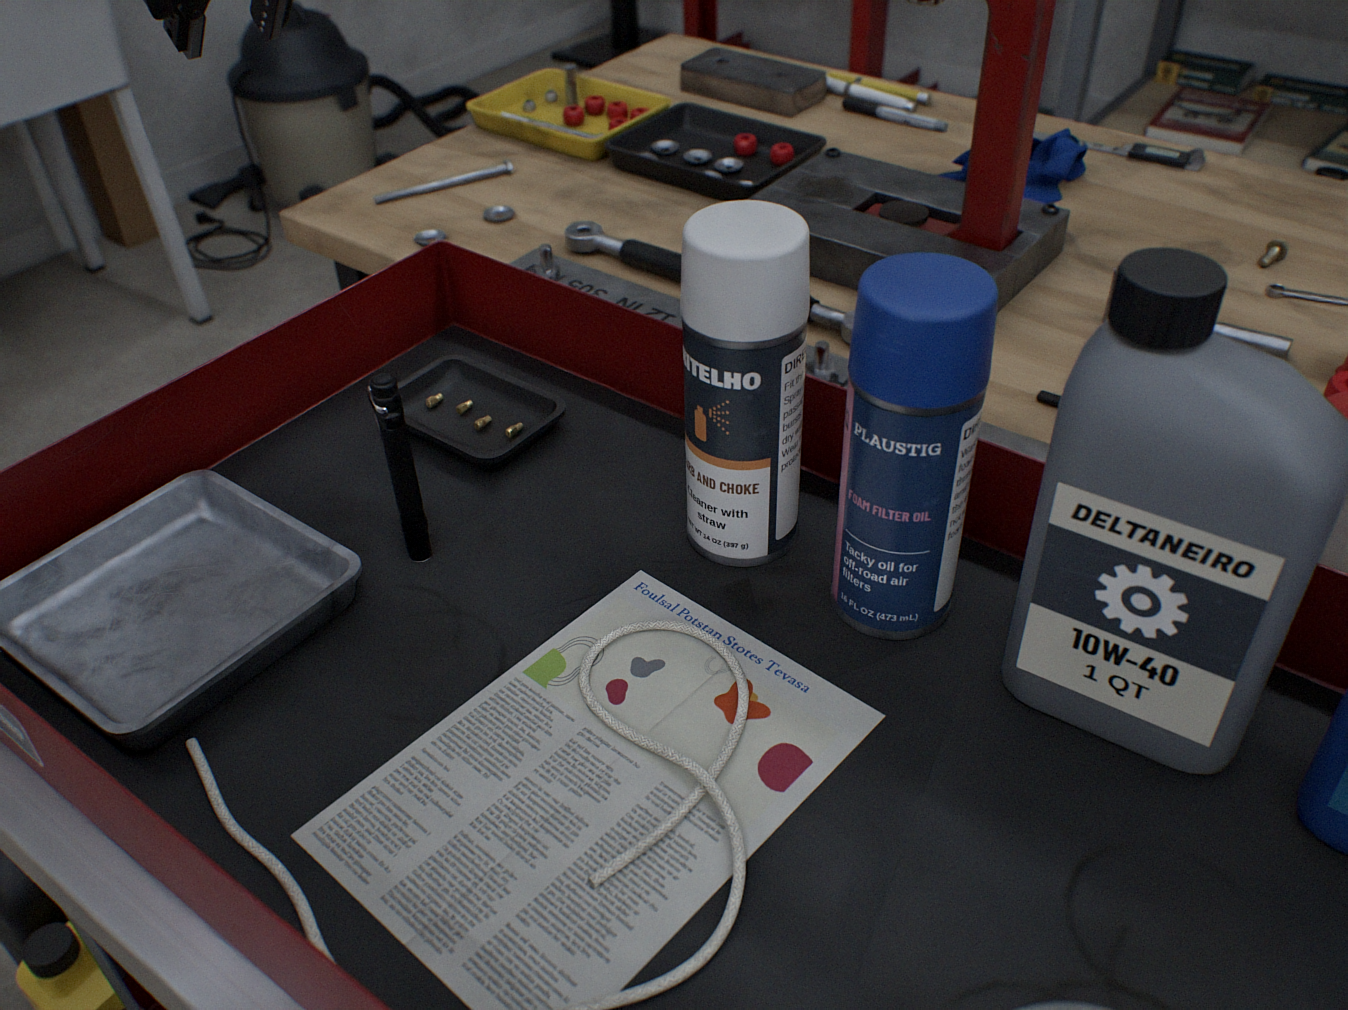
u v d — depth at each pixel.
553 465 0.763
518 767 0.576
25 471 0.674
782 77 1.471
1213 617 0.502
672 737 0.588
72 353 2.487
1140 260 0.468
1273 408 0.453
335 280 2.701
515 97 1.479
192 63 2.936
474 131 1.436
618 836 0.544
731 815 0.543
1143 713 0.552
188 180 3.034
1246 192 1.251
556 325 0.835
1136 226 1.198
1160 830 0.539
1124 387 0.472
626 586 0.673
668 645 0.637
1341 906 0.508
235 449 0.787
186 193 3.043
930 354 0.522
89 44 2.133
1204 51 3.005
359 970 0.498
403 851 0.541
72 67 2.126
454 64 3.597
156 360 2.456
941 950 0.497
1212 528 0.479
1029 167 1.266
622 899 0.519
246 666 0.613
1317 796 0.522
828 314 1.045
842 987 0.486
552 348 0.852
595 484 0.747
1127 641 0.535
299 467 0.769
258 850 0.538
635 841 0.542
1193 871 0.523
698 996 0.484
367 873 0.533
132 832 0.525
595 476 0.753
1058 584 0.539
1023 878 0.522
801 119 1.437
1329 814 0.519
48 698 0.620
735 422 0.619
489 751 0.585
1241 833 0.537
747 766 0.573
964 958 0.494
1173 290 0.449
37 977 1.145
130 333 2.543
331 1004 0.461
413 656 0.636
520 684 0.618
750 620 0.650
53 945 1.134
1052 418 0.947
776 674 0.618
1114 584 0.521
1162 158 1.296
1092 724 0.575
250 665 0.615
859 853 0.534
